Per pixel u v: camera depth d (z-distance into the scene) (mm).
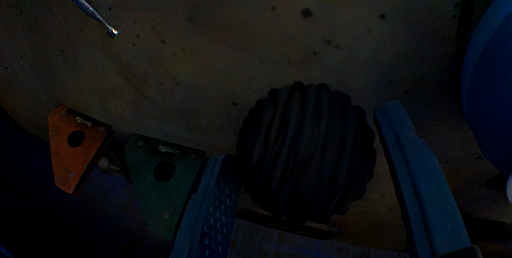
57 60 145
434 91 95
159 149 201
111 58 131
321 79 109
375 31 82
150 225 161
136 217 533
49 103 217
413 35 78
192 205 88
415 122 114
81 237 365
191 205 88
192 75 128
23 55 150
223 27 98
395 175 59
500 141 52
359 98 112
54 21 111
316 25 87
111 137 219
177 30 104
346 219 267
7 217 160
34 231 183
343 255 563
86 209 512
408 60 87
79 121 205
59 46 131
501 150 54
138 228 519
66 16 107
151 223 162
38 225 228
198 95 142
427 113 107
